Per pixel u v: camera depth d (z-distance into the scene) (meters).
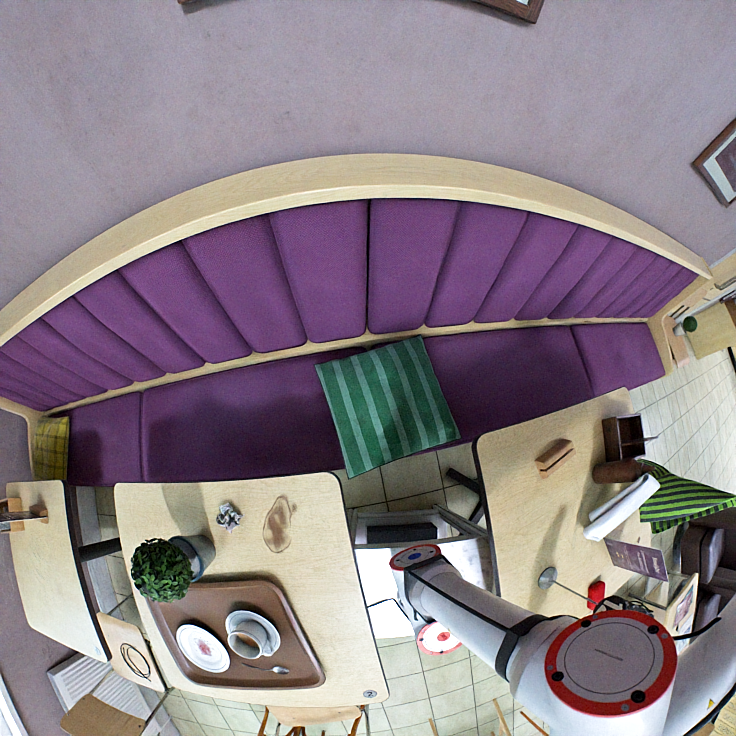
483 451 0.547
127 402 0.763
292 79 0.206
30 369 0.395
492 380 0.906
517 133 0.336
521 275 0.677
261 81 0.193
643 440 0.452
